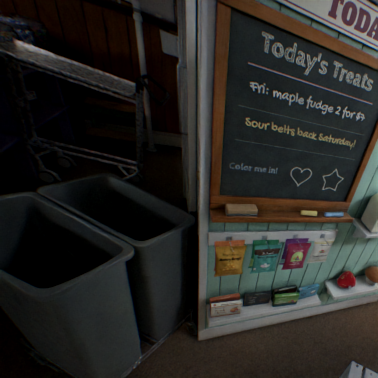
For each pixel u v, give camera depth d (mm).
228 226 1101
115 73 2670
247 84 774
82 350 899
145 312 1200
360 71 895
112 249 899
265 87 800
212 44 683
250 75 762
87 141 2833
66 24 2325
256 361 1569
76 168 2421
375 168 1249
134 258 969
